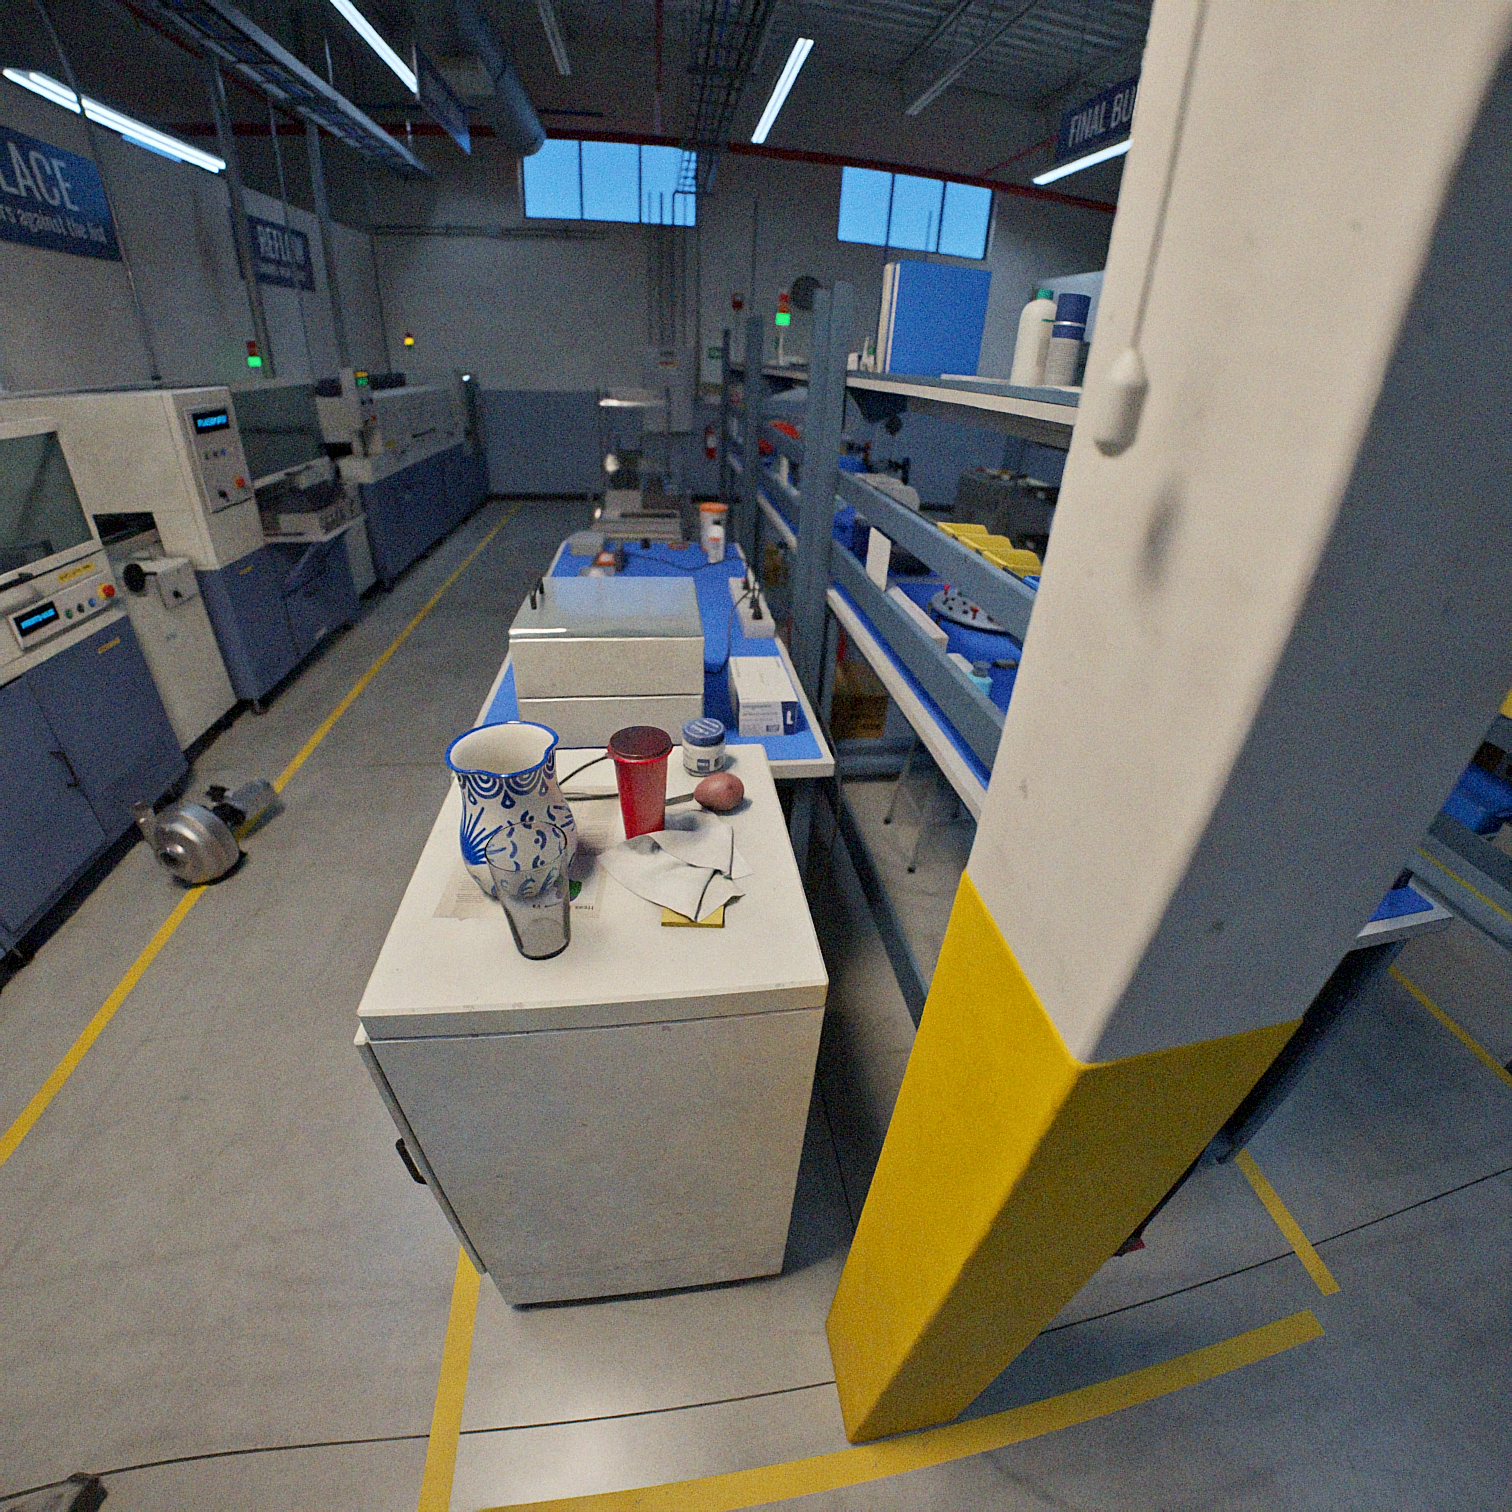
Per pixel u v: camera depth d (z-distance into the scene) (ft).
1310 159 0.731
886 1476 3.171
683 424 24.137
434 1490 2.969
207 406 8.189
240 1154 4.395
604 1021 2.434
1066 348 4.056
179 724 8.222
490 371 22.554
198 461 8.070
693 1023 2.519
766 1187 3.315
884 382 5.396
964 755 4.542
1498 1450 3.212
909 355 5.557
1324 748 0.994
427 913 2.669
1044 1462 3.219
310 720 9.923
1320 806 1.065
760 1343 3.747
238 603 9.120
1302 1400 3.414
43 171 8.148
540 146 17.171
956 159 21.374
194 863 6.474
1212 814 1.022
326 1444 3.079
